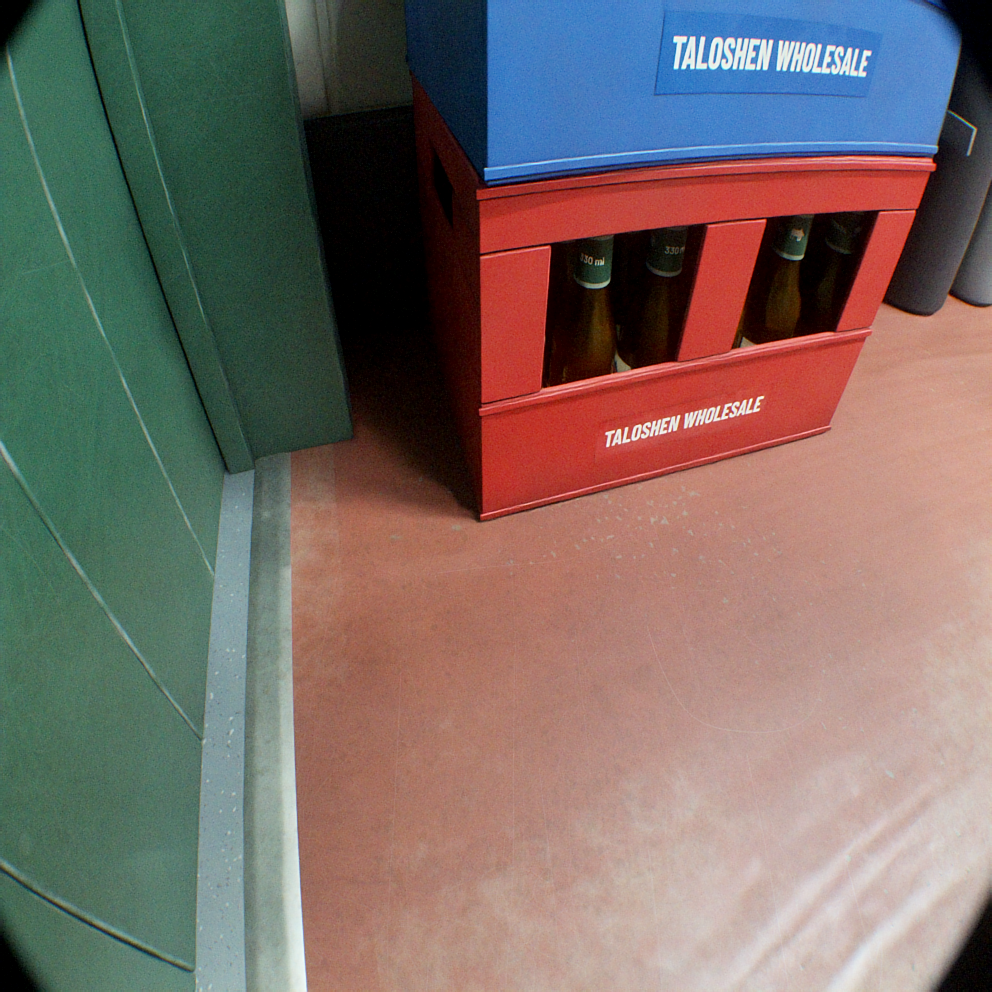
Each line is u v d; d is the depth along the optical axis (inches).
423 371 26.32
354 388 25.55
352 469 22.35
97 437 11.79
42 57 10.05
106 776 9.93
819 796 14.48
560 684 16.74
